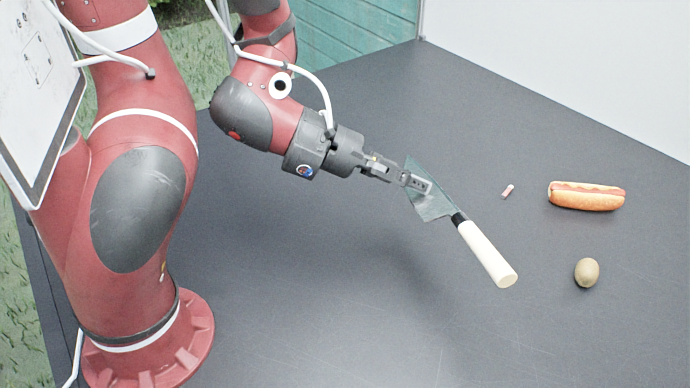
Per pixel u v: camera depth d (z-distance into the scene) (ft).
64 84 1.662
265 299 2.647
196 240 3.006
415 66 4.848
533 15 4.098
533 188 3.342
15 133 1.261
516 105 4.223
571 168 3.511
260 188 3.391
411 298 2.636
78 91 1.788
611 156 3.618
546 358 2.339
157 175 1.677
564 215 3.125
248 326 2.514
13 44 1.328
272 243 2.976
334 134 2.186
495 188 3.348
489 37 4.596
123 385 2.229
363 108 4.220
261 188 3.391
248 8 2.082
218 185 3.425
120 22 1.846
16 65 1.327
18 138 1.273
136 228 1.656
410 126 3.982
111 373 2.225
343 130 2.274
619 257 2.835
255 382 2.271
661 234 2.974
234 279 2.759
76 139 1.611
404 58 4.997
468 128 3.946
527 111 4.141
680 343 2.381
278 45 2.266
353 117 4.106
